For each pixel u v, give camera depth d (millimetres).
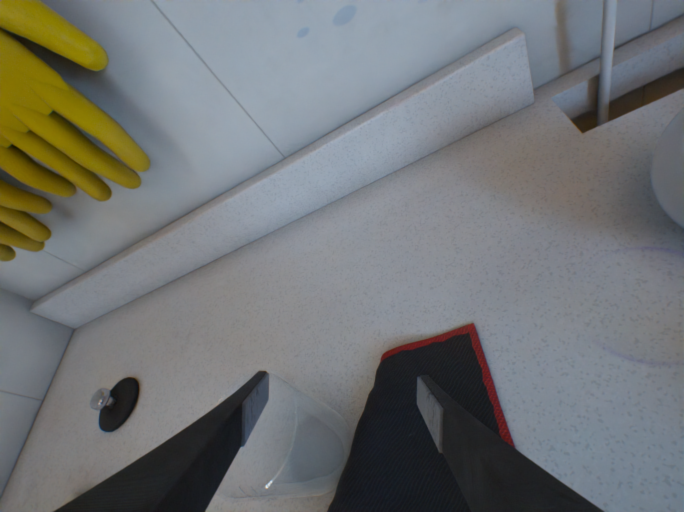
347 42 265
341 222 338
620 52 278
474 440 88
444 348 222
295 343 288
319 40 262
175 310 402
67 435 380
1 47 213
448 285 246
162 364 362
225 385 302
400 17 255
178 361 351
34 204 305
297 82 284
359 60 275
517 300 218
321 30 257
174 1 237
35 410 435
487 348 212
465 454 90
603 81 272
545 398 184
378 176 339
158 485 66
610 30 243
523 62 268
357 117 307
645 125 236
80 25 244
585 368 182
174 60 265
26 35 203
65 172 278
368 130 301
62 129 252
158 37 253
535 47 278
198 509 79
